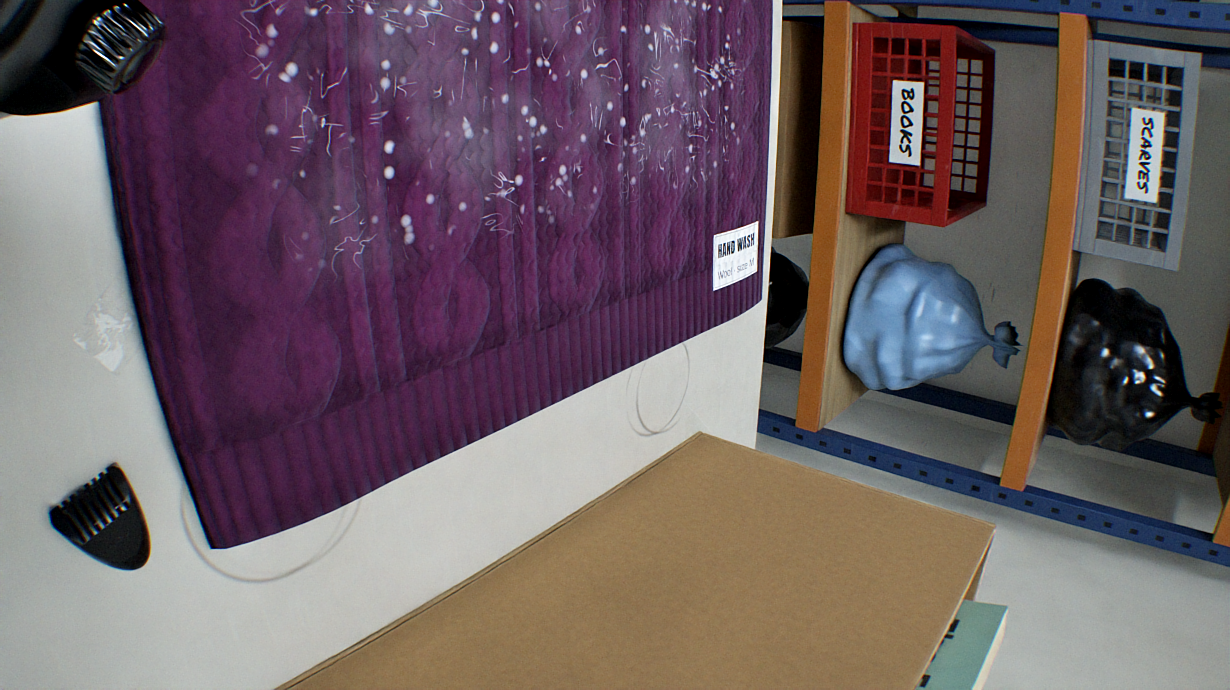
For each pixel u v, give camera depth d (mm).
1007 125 1464
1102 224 1308
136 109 176
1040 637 905
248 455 230
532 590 344
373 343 267
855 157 1278
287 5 206
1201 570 1002
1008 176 1491
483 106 287
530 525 385
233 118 202
